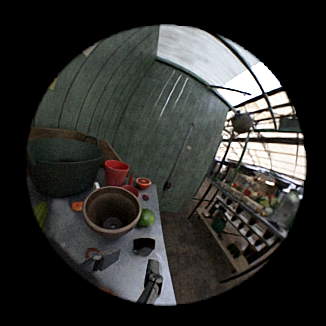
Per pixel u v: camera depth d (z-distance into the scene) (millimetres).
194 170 1143
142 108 778
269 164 2245
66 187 109
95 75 185
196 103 858
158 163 1011
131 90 630
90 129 391
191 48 322
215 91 790
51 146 125
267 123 997
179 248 677
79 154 254
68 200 113
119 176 262
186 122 919
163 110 829
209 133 1017
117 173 251
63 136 191
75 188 136
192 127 908
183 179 1150
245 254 487
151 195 344
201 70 594
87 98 240
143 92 713
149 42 243
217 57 321
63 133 186
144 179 387
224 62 340
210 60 394
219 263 455
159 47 374
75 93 156
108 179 251
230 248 458
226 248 492
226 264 420
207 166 1170
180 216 1314
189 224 1160
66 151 198
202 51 322
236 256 341
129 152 904
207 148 1079
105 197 141
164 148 969
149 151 947
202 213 1111
